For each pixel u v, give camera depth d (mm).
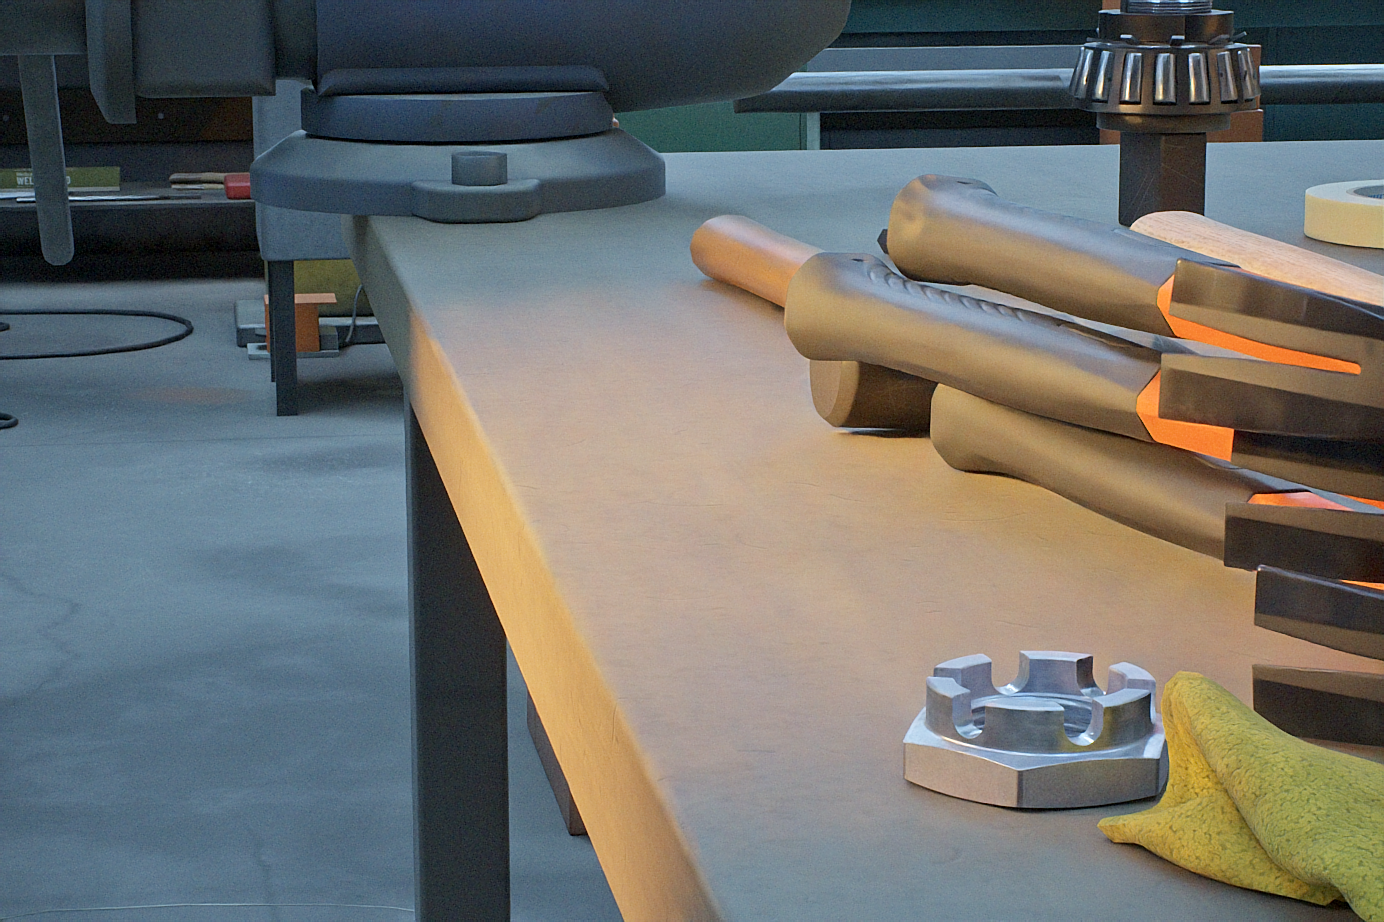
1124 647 680
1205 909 513
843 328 861
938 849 544
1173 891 522
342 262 7026
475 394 997
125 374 6615
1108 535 790
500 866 1758
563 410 968
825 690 647
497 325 1140
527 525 808
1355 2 3995
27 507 5287
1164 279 742
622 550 776
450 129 1493
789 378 1024
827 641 686
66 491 5417
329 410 6184
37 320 7374
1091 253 776
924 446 908
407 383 1240
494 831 1754
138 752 3855
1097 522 806
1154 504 746
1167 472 748
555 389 1005
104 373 6629
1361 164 1697
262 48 1499
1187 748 557
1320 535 629
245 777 3749
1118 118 1386
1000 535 791
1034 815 563
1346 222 1347
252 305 7246
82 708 4052
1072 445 790
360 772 3768
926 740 577
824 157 1746
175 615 4541
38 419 6099
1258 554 636
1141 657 672
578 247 1360
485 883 1759
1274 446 632
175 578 4770
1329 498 834
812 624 701
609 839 654
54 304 7631
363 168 1486
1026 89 3513
